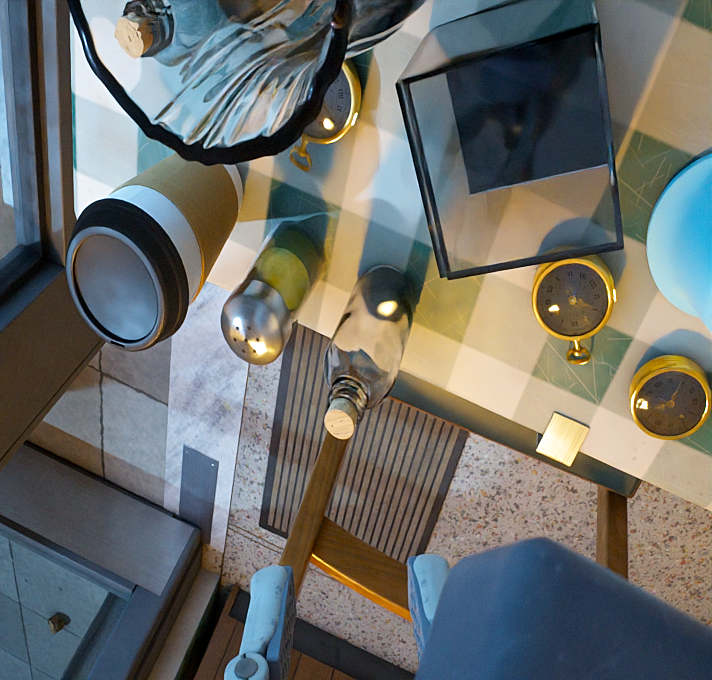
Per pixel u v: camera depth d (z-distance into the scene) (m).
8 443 0.718
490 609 0.051
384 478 1.527
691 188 0.305
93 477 1.853
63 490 1.800
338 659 1.846
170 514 1.826
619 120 0.308
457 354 0.397
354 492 1.578
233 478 1.692
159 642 1.680
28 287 0.699
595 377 0.377
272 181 0.379
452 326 0.389
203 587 1.882
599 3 0.287
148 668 1.643
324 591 1.807
